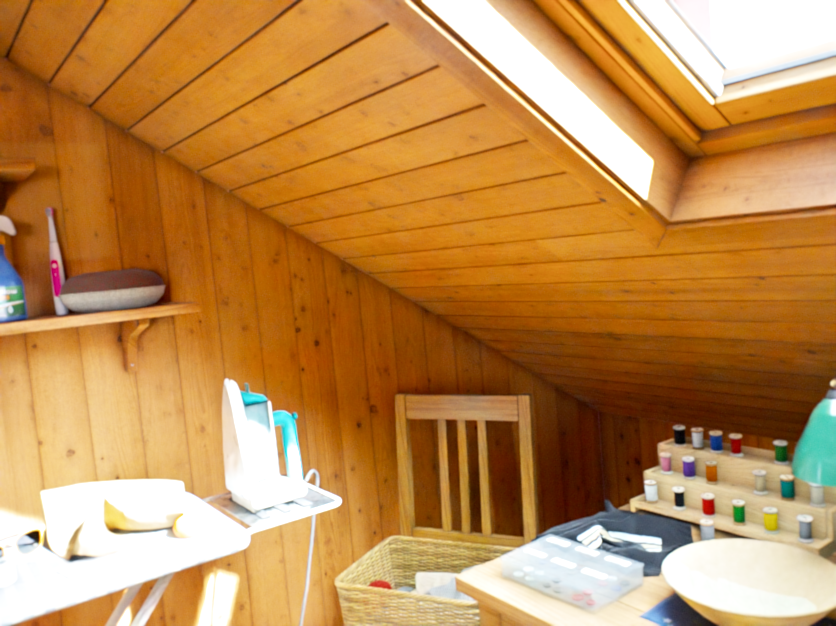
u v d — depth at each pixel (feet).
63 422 5.616
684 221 3.911
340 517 7.027
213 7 3.653
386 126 4.157
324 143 4.682
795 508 4.470
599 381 7.740
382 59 3.531
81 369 5.687
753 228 3.653
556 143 3.589
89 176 5.707
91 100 5.503
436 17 3.075
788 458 4.843
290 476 5.148
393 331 7.362
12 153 5.402
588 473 9.043
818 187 3.366
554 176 3.982
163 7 3.834
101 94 5.351
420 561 6.317
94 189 5.729
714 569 3.955
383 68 3.603
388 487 7.341
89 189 5.708
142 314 5.279
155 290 5.494
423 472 7.590
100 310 5.332
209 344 6.270
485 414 6.305
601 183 3.791
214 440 6.302
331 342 6.956
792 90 3.364
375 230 5.884
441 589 5.792
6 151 5.380
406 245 5.944
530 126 3.532
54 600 3.736
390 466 7.352
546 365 7.940
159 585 4.461
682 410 7.600
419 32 3.160
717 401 6.827
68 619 5.648
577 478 8.930
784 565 3.861
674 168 3.983
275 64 3.962
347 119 4.253
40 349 5.520
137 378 5.928
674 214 3.961
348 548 7.081
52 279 5.446
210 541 4.272
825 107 3.406
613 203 3.942
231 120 4.886
